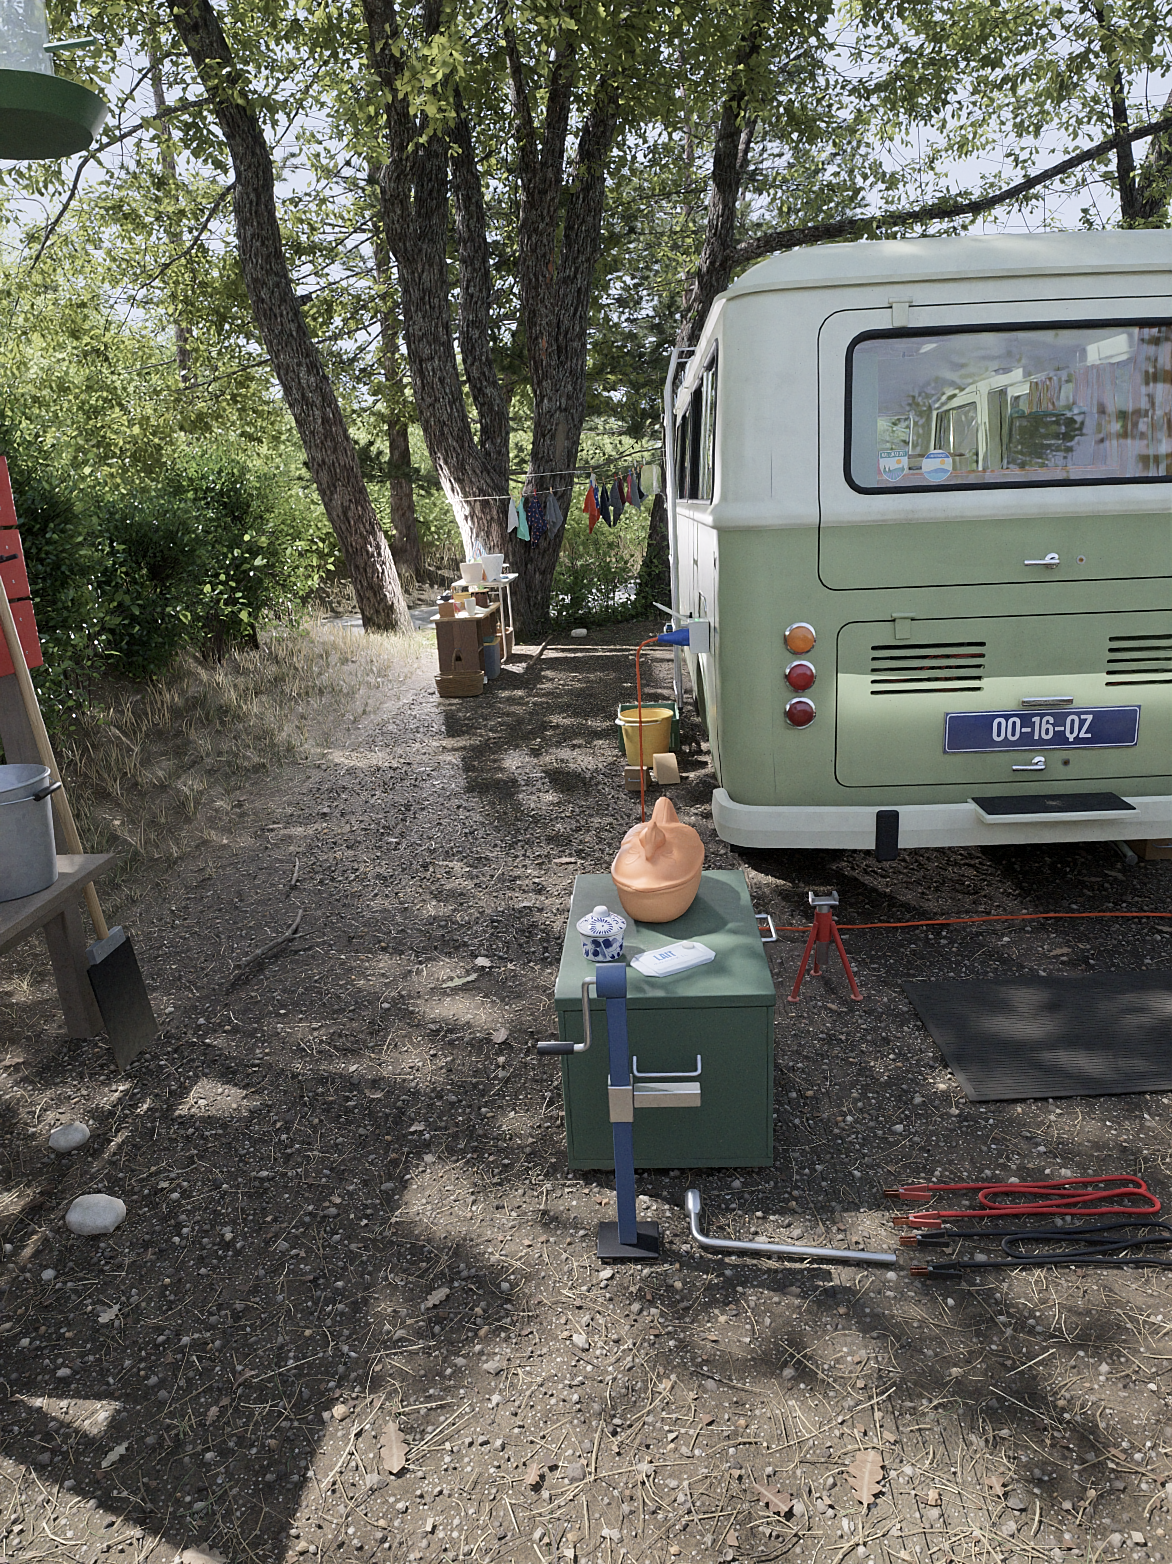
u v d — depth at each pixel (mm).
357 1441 1395
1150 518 2453
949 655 2818
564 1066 1867
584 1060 1861
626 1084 1646
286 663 6301
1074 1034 2303
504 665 8295
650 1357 1515
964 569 2515
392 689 7246
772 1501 1262
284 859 3879
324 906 3387
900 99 10032
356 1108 2218
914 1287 1612
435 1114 2182
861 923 3005
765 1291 1631
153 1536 1258
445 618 7168
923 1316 1552
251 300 8446
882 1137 2009
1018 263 2395
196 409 9335
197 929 3242
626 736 4870
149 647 4840
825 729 2663
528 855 3762
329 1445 1389
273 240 8241
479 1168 1985
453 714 6402
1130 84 10740
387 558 9301
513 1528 1255
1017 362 4418
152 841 3898
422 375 8803
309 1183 1959
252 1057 2456
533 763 5103
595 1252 1744
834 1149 1981
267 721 5428
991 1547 1183
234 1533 1259
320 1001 2721
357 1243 1796
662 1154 1908
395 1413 1438
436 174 8417
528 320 9360
